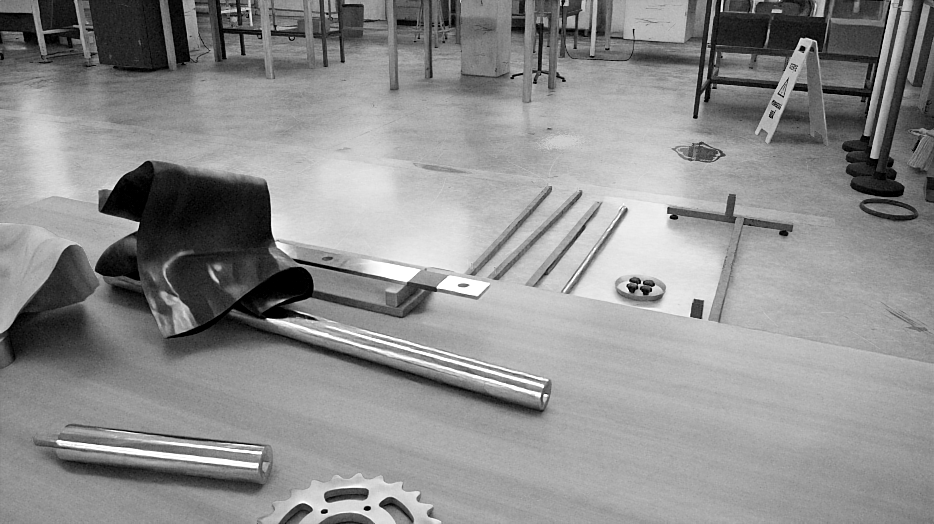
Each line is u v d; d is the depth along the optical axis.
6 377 0.365
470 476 0.301
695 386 0.363
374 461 0.309
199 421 0.333
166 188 0.408
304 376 0.369
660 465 0.308
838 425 0.333
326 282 0.458
